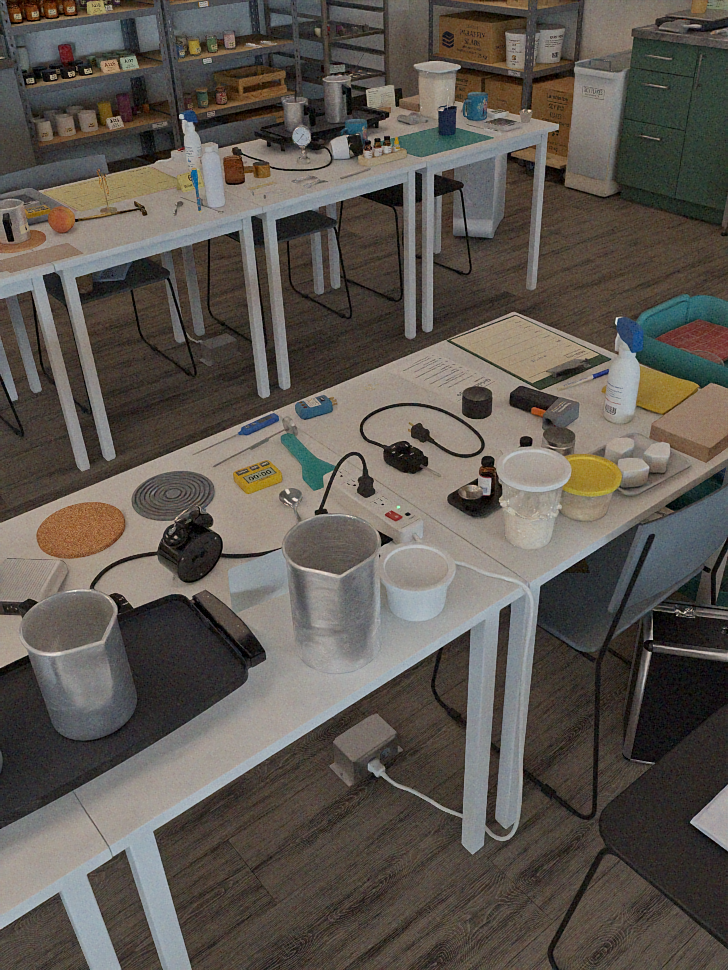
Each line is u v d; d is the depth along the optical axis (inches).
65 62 208.20
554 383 80.18
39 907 73.13
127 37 220.30
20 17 189.66
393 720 87.37
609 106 198.45
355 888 73.47
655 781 59.73
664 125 191.50
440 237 184.07
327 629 51.07
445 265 180.26
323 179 131.95
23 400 141.67
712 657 72.76
